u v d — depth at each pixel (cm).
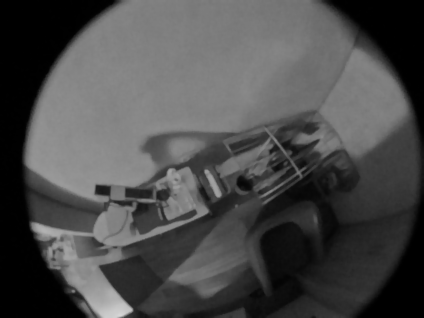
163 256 130.5
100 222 66.5
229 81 50.8
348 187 106.6
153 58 25.9
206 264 130.2
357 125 77.1
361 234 73.8
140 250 129.7
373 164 68.8
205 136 81.9
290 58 44.9
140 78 29.9
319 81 71.1
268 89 65.4
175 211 76.6
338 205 140.8
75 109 18.4
